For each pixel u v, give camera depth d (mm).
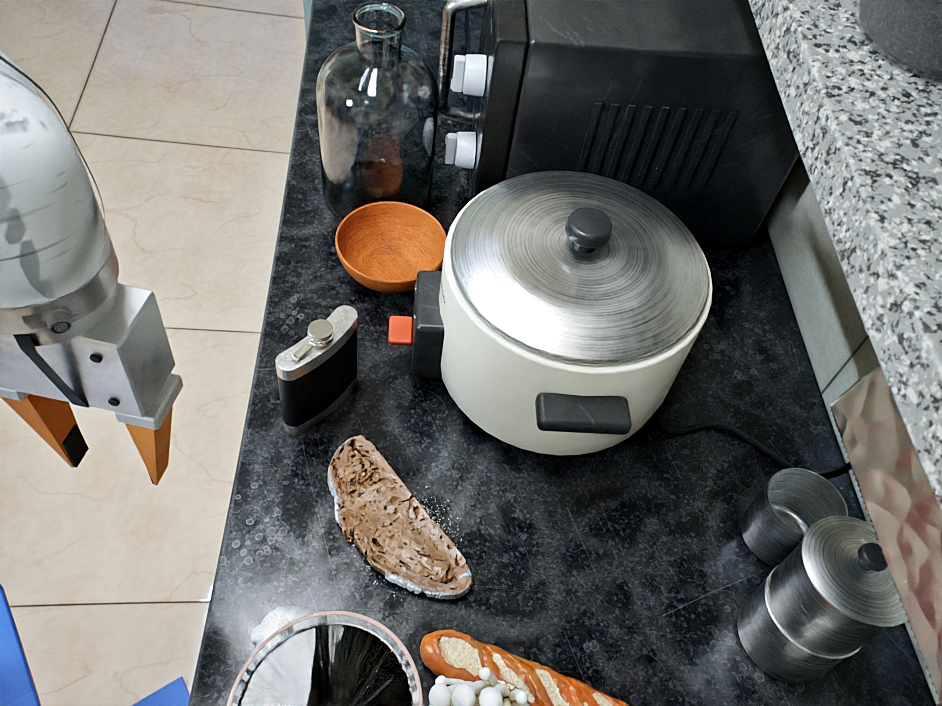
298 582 731
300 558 744
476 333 720
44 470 1678
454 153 964
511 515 789
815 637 655
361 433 825
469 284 726
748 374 922
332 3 1256
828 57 427
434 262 935
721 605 761
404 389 862
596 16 837
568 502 804
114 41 2484
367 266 945
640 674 717
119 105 2329
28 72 2360
